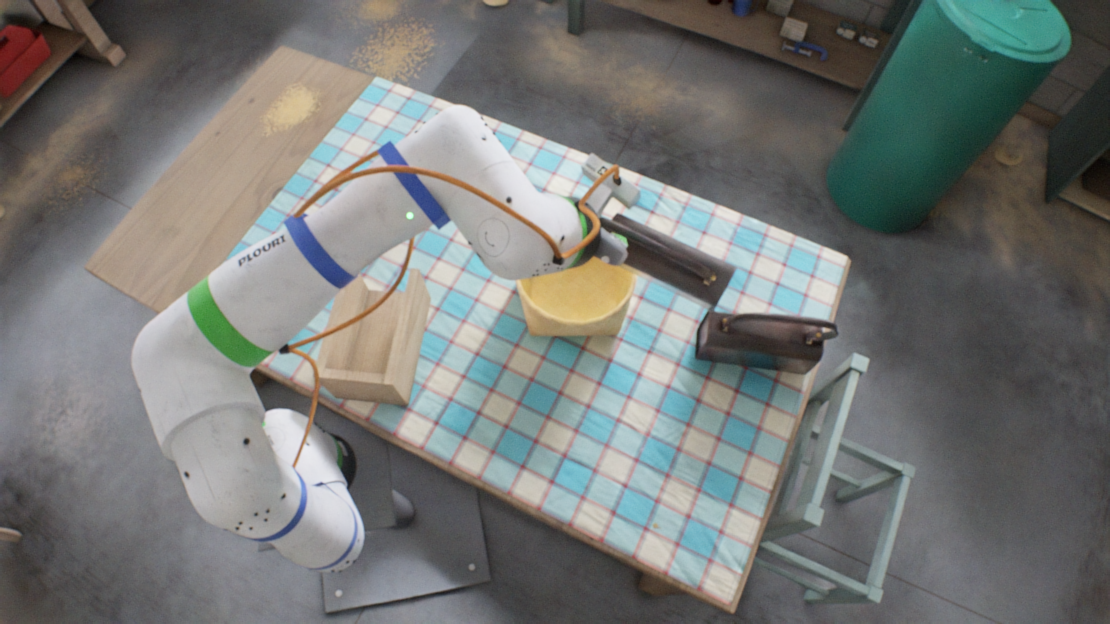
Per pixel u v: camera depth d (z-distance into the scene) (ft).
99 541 6.146
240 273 2.251
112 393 6.874
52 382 6.933
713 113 8.599
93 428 6.690
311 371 4.006
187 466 2.098
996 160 8.268
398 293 4.179
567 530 3.575
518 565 6.080
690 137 8.411
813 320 3.475
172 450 2.171
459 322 4.149
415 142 2.290
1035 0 5.396
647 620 5.848
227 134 4.909
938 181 6.724
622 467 3.722
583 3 8.861
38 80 8.336
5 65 8.206
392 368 3.553
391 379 3.524
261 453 2.188
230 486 2.048
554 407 3.887
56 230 7.895
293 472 2.449
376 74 8.992
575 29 9.191
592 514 3.605
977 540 6.084
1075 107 7.864
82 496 6.351
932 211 7.876
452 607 5.914
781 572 5.458
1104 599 5.734
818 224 7.786
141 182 8.210
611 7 9.584
